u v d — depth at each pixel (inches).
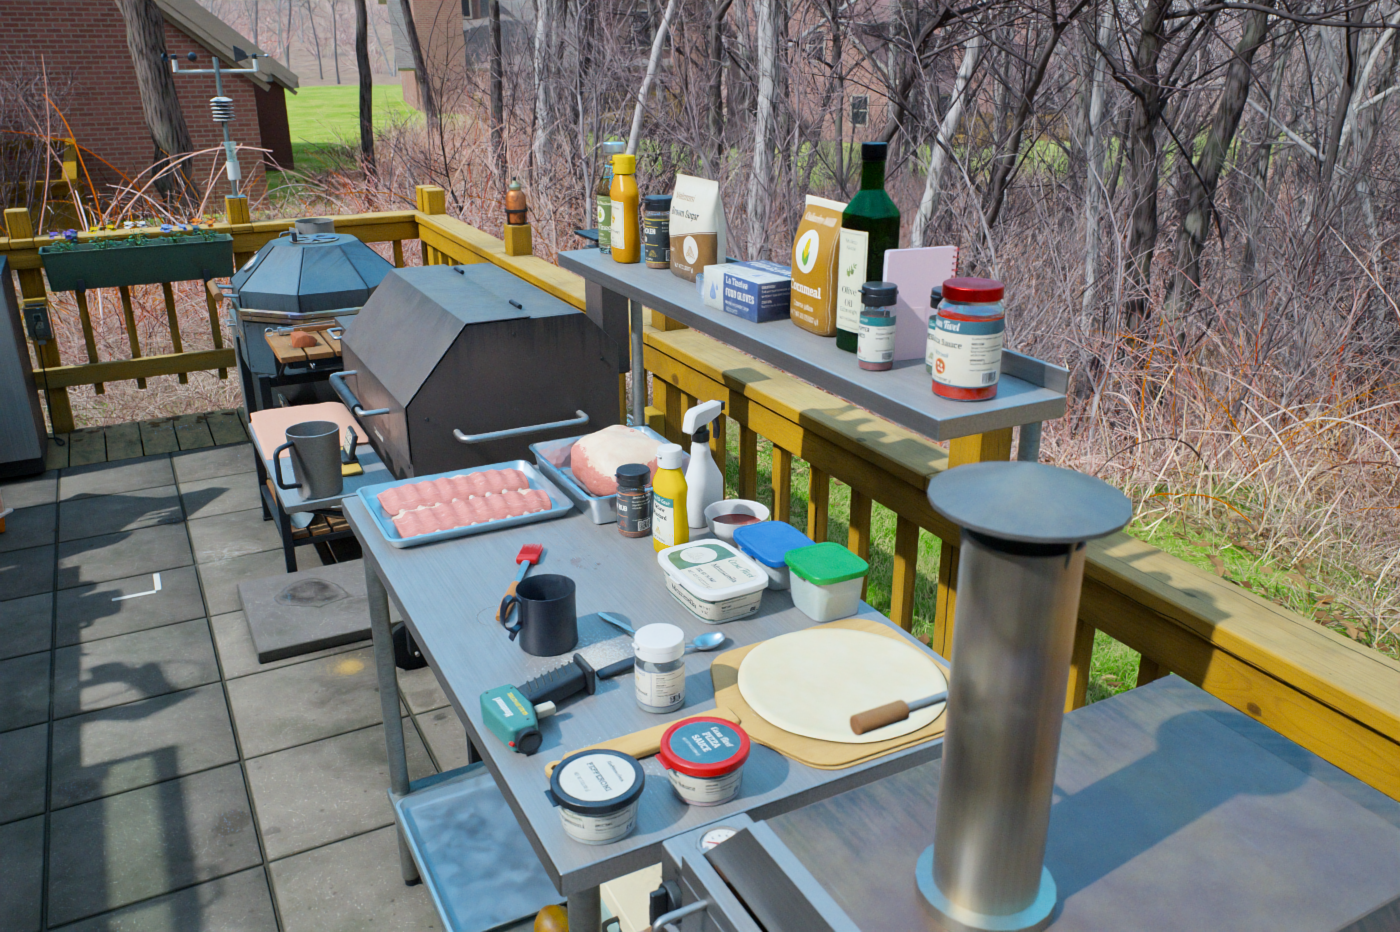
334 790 107.22
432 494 81.49
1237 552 246.30
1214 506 257.25
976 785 30.40
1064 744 40.29
